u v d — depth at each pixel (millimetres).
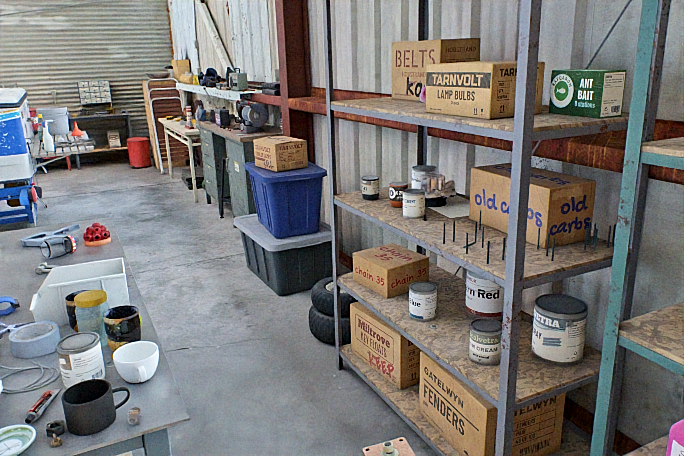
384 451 1777
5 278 1893
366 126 3716
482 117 1691
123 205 6215
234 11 5854
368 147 3735
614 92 1610
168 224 5449
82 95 8393
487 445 1899
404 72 2389
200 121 5752
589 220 1870
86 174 7976
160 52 8934
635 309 2095
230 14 5980
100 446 1062
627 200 1214
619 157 1821
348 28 3724
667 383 2026
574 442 2099
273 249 3566
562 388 1800
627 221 1222
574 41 2156
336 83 4056
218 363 2954
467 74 1711
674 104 1842
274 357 2994
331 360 2946
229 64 6141
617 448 2233
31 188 4698
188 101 8584
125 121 8868
